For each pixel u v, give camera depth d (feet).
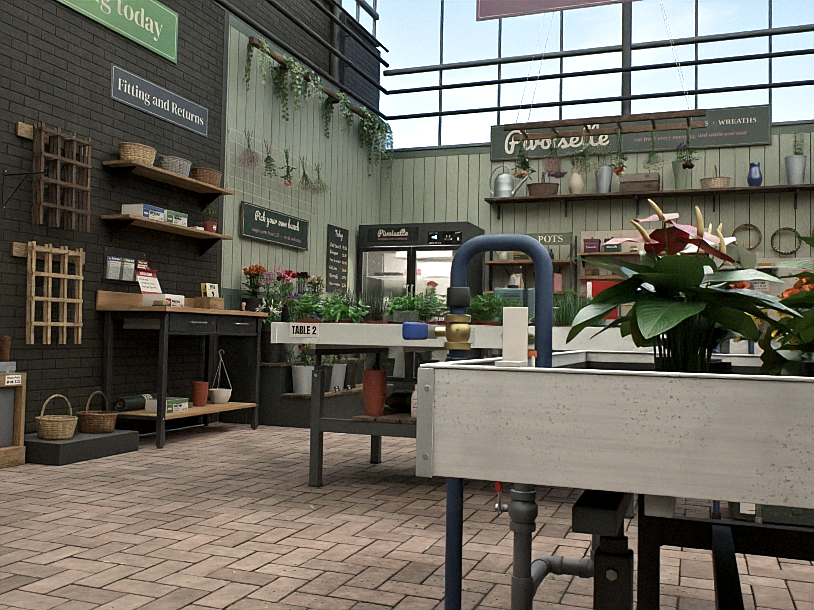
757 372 6.618
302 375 20.300
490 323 11.492
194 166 19.988
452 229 28.003
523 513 5.413
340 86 27.196
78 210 15.680
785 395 2.570
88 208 15.971
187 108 19.674
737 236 26.808
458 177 30.478
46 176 15.459
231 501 11.278
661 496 2.741
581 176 28.306
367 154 30.401
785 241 26.276
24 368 14.973
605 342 10.637
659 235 3.395
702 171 27.314
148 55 18.304
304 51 26.212
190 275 19.849
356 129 29.429
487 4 17.294
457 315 3.942
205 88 20.420
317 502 11.328
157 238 18.634
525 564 5.435
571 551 9.020
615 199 28.319
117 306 16.488
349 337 11.995
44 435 14.303
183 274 19.580
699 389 2.665
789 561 8.781
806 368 4.863
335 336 12.080
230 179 21.535
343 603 7.128
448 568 3.920
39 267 15.304
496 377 2.917
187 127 19.677
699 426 2.659
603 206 28.459
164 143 18.864
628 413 2.743
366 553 8.759
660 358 3.319
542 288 3.816
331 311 12.268
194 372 20.023
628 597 3.446
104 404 16.649
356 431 12.235
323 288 26.898
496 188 29.126
